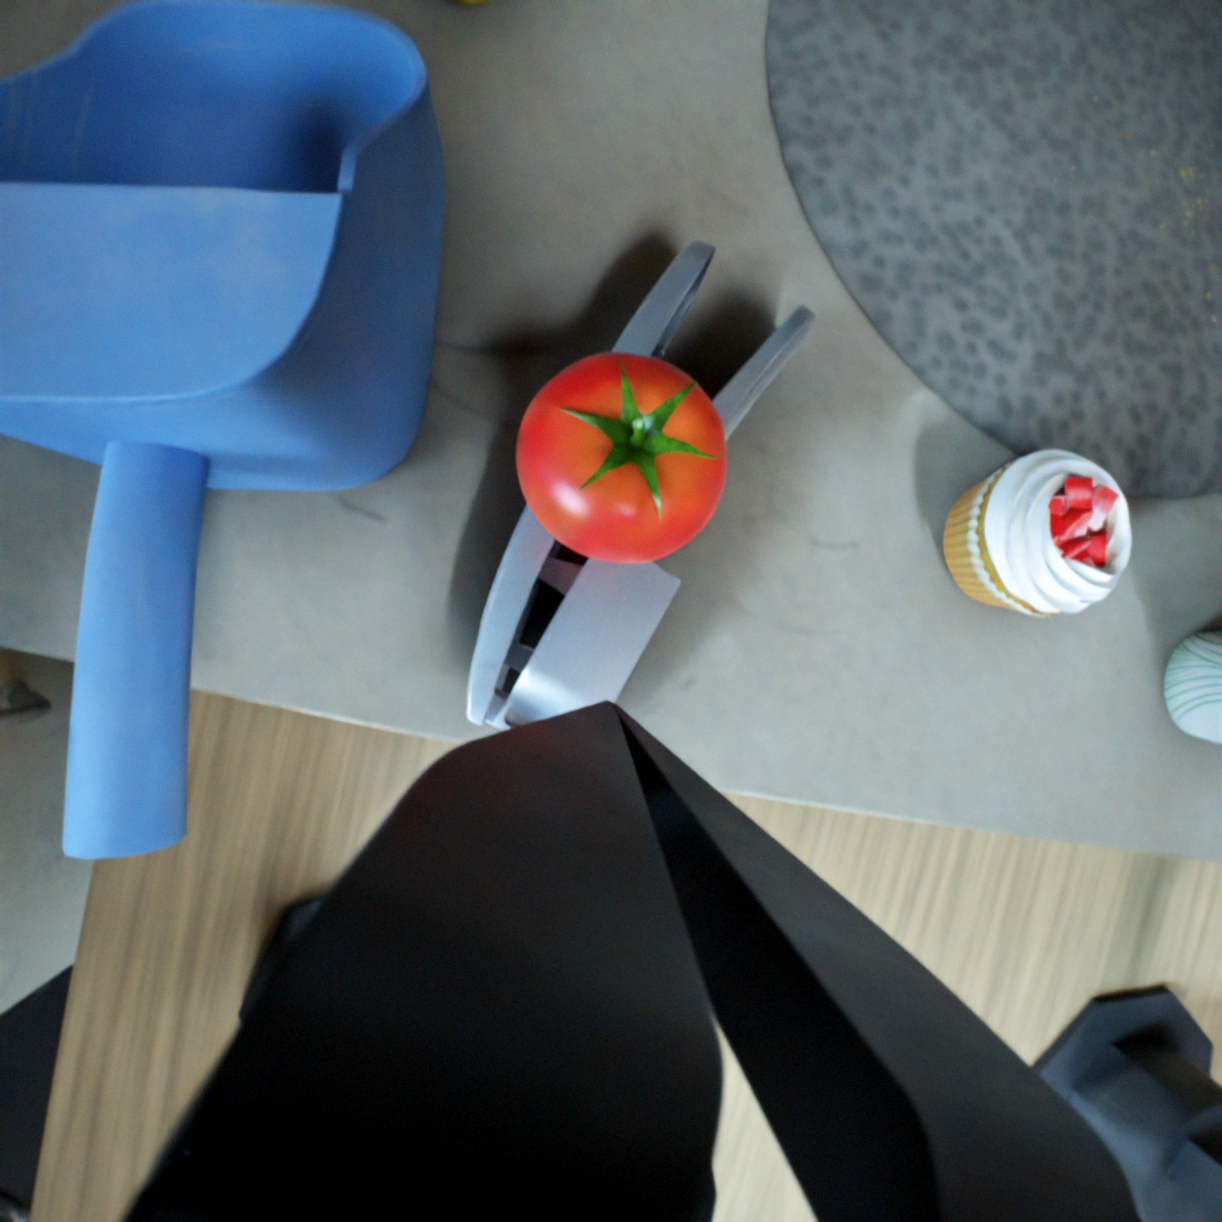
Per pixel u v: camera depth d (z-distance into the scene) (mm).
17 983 366
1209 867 457
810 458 231
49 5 195
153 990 355
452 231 214
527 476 143
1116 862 445
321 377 125
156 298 106
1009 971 431
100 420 116
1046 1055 432
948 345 235
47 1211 342
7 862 346
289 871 367
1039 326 241
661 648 223
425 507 213
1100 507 193
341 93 194
